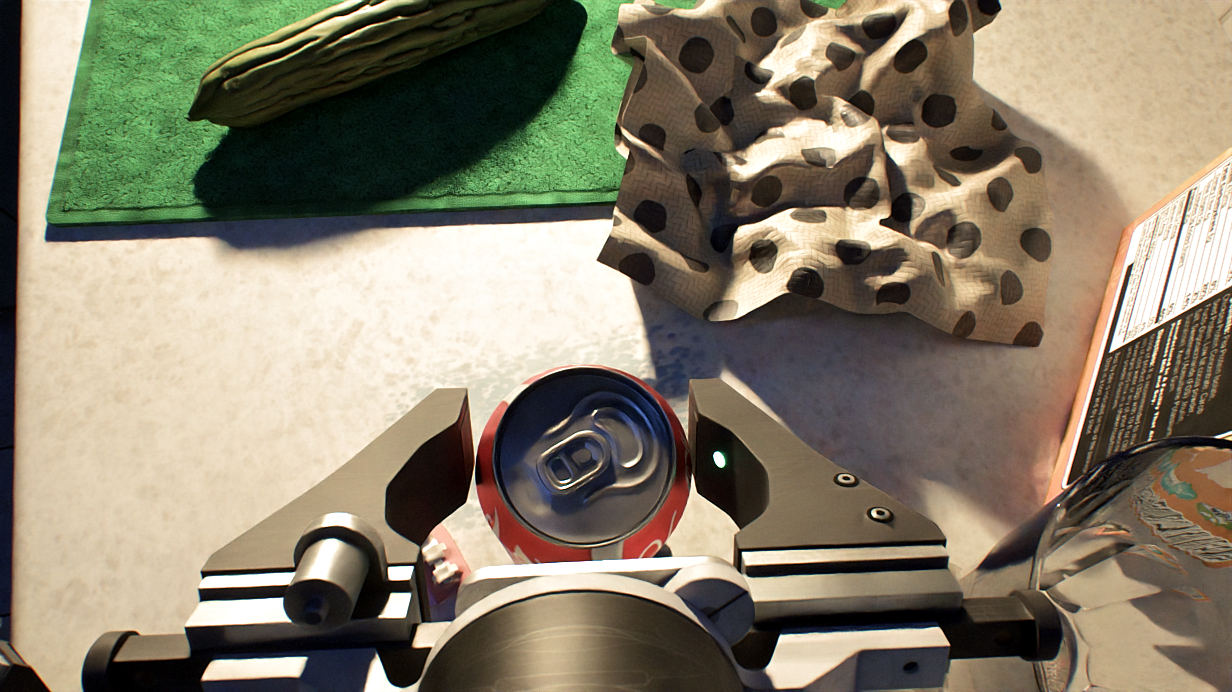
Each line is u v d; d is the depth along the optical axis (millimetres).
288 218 373
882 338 366
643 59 390
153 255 363
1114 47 432
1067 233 390
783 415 350
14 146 880
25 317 350
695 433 220
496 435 217
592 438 220
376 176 378
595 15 418
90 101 385
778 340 363
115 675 148
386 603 152
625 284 369
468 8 379
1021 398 359
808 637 148
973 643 154
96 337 348
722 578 134
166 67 394
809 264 331
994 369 363
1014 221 367
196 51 398
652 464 220
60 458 329
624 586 130
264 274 362
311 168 378
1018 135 409
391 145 385
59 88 391
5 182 929
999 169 364
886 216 352
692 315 355
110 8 405
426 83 398
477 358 353
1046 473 347
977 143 395
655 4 415
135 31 401
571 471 217
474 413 343
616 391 227
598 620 121
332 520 151
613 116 397
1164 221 353
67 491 324
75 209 365
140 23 403
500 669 115
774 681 139
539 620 122
